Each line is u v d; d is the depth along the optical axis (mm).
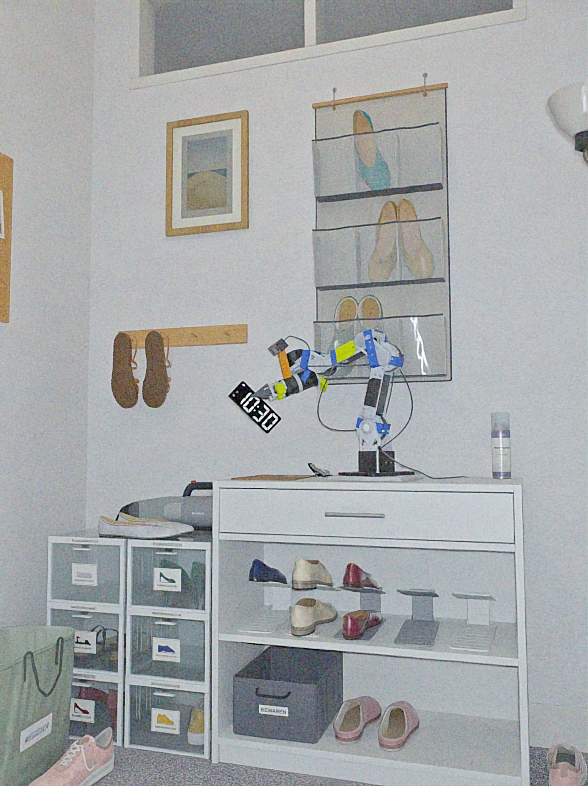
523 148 2118
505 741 1855
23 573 2176
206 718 1921
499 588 2035
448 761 1740
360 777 1779
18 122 2210
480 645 1774
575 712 1957
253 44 3182
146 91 2536
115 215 2540
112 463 2473
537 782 1774
